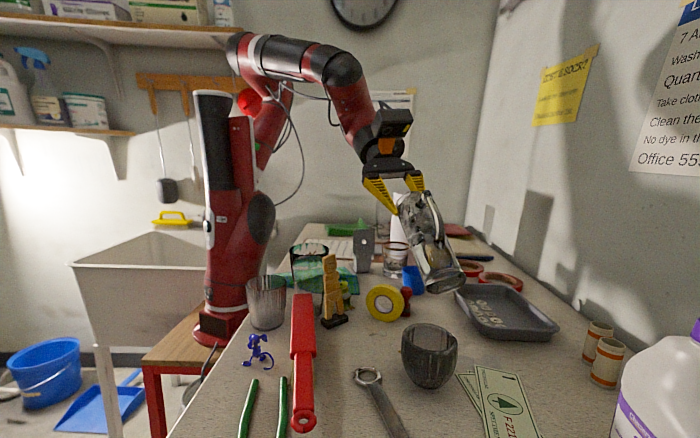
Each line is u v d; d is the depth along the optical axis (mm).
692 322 542
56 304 1801
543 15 992
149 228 1648
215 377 531
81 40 1405
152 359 774
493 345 628
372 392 491
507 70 1189
